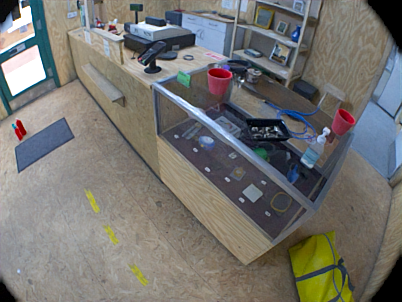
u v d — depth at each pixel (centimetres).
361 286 98.2
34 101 242.8
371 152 208.3
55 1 171.1
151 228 139.2
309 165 63.0
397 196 143.1
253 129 74.7
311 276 95.2
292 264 118.3
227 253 129.4
